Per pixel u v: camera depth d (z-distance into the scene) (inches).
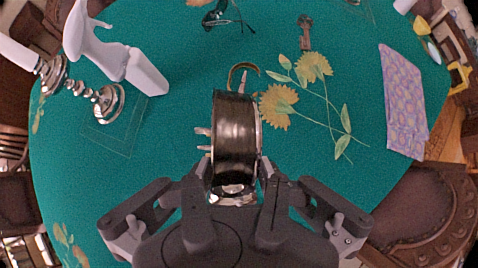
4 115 23.07
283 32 14.61
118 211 2.59
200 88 13.88
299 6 15.32
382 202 12.50
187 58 14.52
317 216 3.23
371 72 13.50
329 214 2.87
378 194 11.19
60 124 14.41
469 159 31.68
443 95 12.24
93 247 11.59
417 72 12.51
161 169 12.85
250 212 2.93
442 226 4.48
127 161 13.10
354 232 2.17
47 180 13.19
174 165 12.86
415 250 5.40
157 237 2.20
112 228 2.14
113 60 7.17
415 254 5.12
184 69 14.31
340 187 11.84
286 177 4.14
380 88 13.15
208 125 13.29
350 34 14.44
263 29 14.75
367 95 13.09
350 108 12.95
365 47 14.08
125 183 12.77
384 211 11.26
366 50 14.01
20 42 23.35
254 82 13.74
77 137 13.87
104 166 13.13
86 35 4.92
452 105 39.46
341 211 2.59
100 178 12.94
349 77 13.48
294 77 13.67
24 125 35.31
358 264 16.16
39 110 15.38
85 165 13.25
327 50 14.08
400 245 7.02
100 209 12.39
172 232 2.35
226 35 14.78
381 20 14.97
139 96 14.12
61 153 13.69
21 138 35.61
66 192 12.81
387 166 11.73
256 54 14.23
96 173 13.05
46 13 12.19
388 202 11.80
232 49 14.44
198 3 15.98
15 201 13.91
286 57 14.06
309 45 13.86
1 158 19.13
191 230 2.07
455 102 38.49
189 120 13.44
